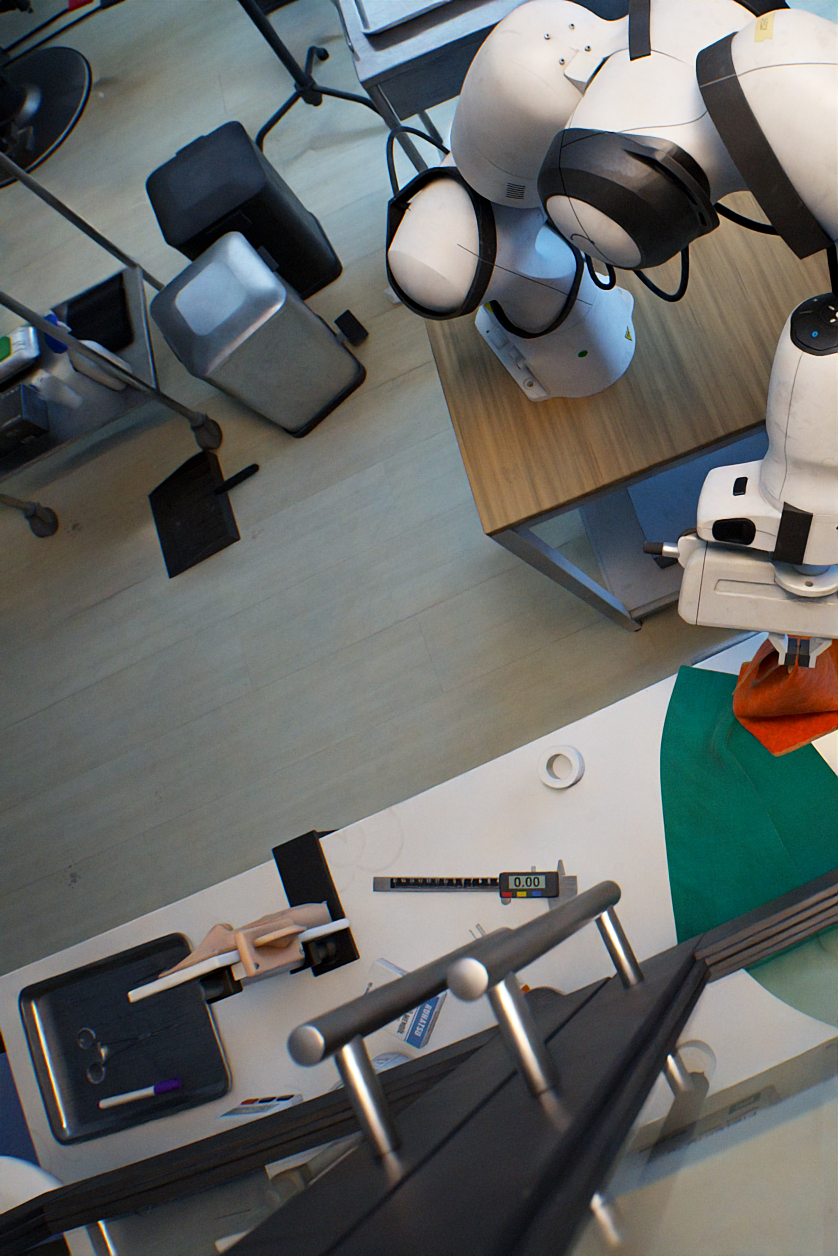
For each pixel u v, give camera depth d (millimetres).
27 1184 467
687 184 485
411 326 2112
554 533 1935
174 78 2428
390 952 855
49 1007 815
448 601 1885
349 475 1984
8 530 1942
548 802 910
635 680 1829
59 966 834
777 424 580
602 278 1043
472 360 1110
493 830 900
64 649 1842
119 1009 819
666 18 515
